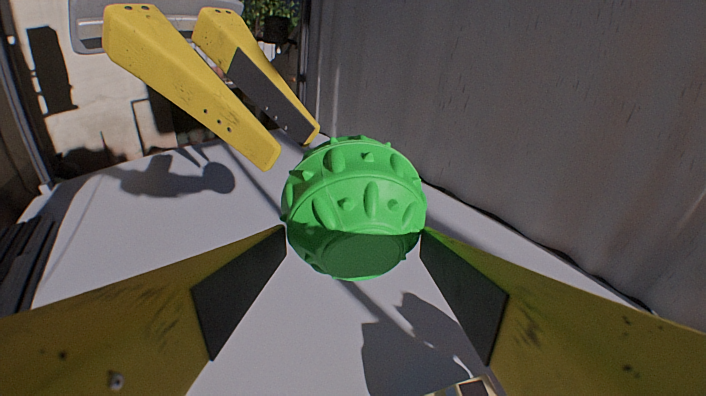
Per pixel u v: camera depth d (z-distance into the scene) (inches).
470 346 9.13
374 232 3.42
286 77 49.04
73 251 9.15
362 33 23.09
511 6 12.36
